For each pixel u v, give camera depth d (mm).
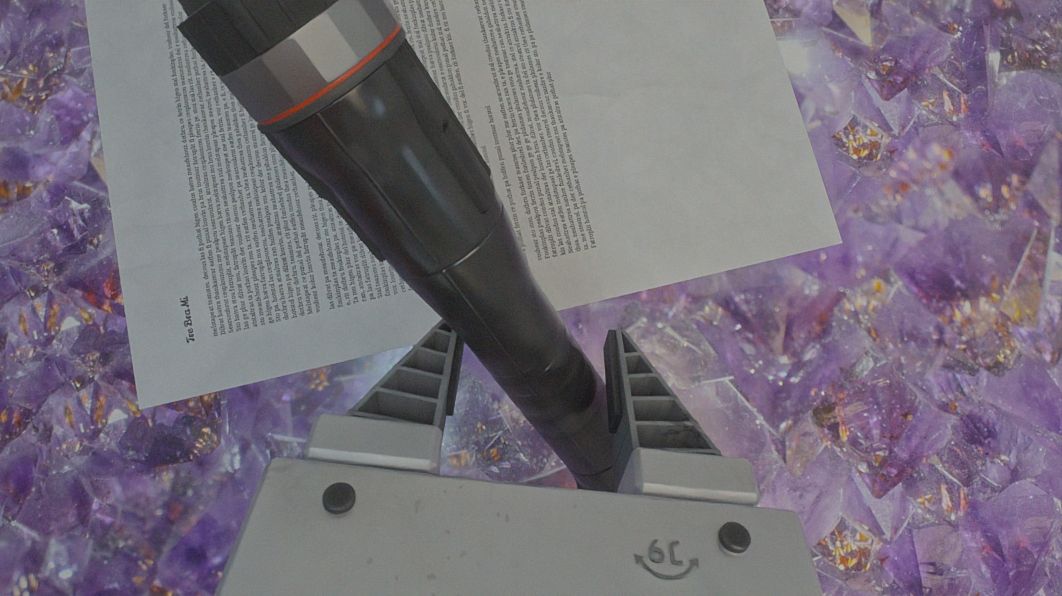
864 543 362
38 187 389
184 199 388
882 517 365
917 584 359
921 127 401
